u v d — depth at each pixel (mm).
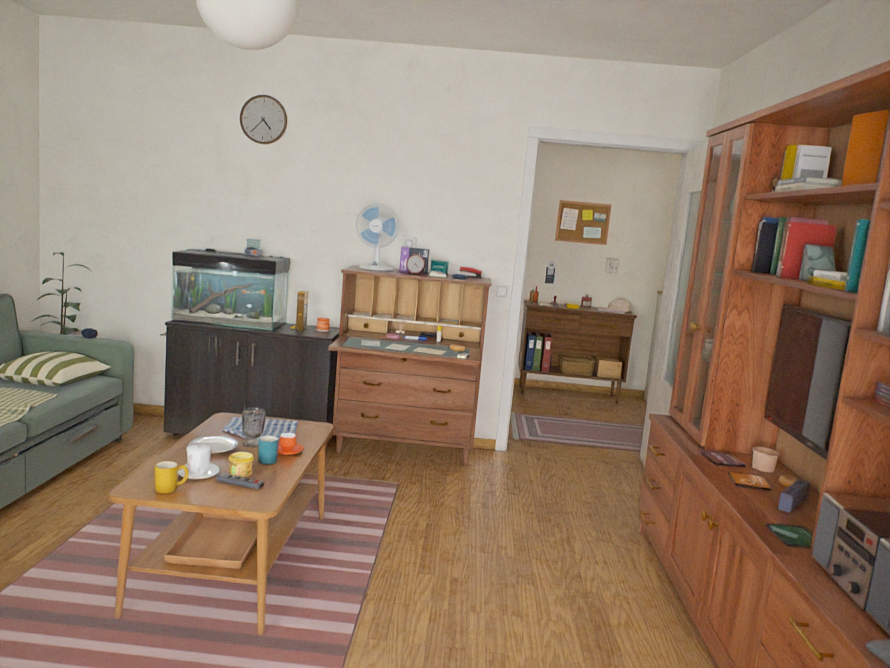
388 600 2725
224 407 4248
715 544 2475
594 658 2475
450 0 3326
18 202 4329
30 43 4299
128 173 4475
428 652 2424
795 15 3097
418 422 4220
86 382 3770
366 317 4302
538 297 6378
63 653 2241
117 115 4422
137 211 4510
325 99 4340
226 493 2447
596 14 3340
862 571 1729
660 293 6184
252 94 4358
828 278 2172
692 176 4046
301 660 2312
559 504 3814
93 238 4553
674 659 2511
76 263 4584
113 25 4338
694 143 4250
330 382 4252
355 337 4096
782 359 2722
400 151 4364
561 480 4177
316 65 4311
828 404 2349
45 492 3398
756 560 2137
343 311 4137
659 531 3149
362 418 4235
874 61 2512
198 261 4147
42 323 4660
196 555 2558
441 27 3819
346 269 4114
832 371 2344
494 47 4156
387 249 4463
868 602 1697
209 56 4337
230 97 4368
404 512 3536
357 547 3115
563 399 6134
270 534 2780
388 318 4316
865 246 1956
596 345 6396
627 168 6162
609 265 6247
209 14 1988
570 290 6353
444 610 2691
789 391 2638
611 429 5323
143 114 4413
